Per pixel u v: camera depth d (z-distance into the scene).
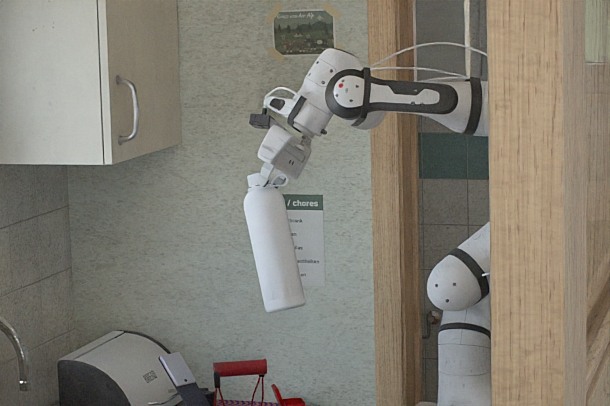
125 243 4.004
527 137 0.927
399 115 3.743
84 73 3.520
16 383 3.792
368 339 3.848
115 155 3.549
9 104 3.587
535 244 0.935
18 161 3.601
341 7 3.746
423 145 5.487
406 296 3.819
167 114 3.816
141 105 3.674
